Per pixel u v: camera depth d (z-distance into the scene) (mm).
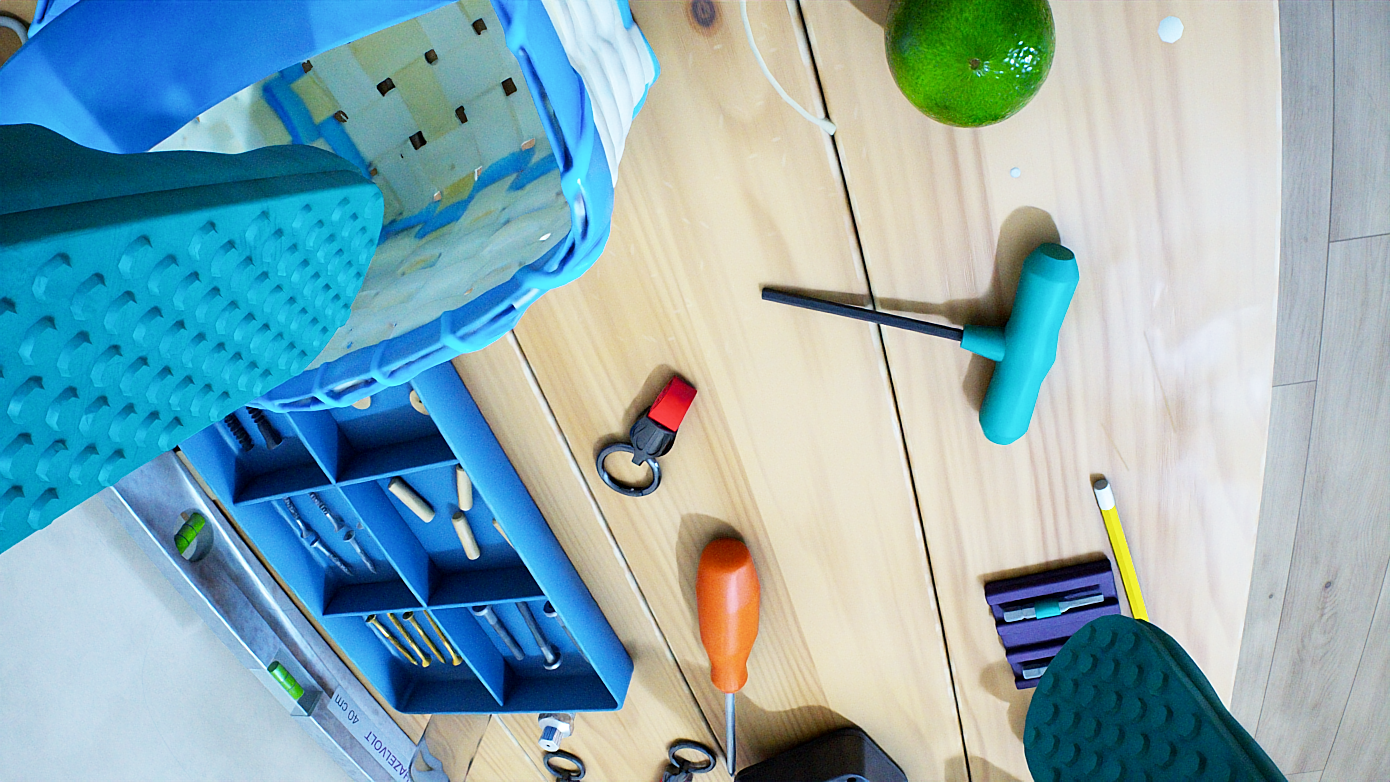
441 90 319
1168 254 298
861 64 285
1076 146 284
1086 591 401
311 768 649
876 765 505
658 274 353
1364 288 992
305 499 492
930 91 235
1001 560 407
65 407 51
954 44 221
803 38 285
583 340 381
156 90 89
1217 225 287
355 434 447
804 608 457
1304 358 1075
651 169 325
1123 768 89
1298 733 1540
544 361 393
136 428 63
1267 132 262
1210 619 402
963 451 373
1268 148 266
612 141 216
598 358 386
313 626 585
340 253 90
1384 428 1103
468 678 566
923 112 249
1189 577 388
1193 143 272
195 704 557
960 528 400
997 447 368
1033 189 297
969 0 217
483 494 409
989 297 327
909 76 237
